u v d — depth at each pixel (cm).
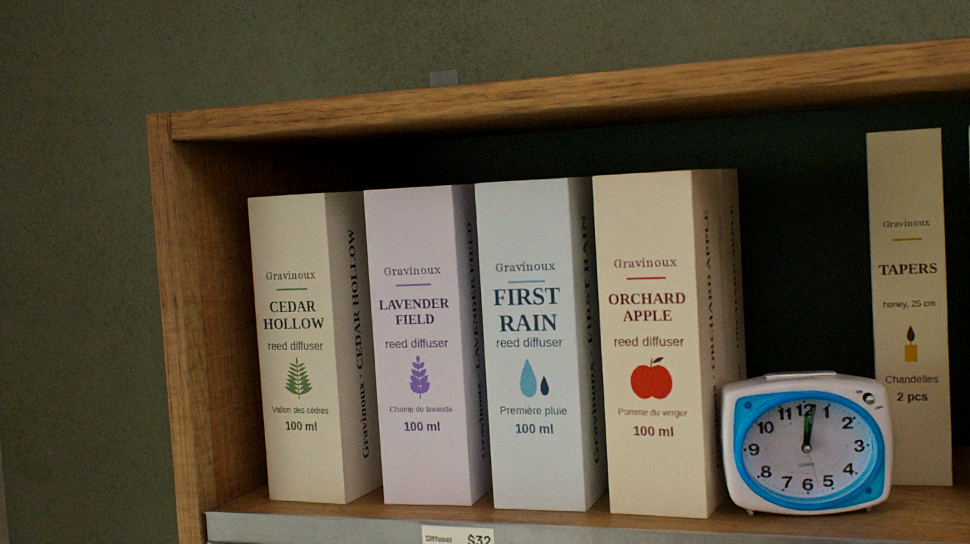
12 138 137.3
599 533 83.3
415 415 92.6
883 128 103.4
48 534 140.5
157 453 134.1
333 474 94.8
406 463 93.2
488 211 88.8
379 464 99.7
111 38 131.5
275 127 88.9
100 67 132.3
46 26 134.3
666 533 81.4
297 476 96.2
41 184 136.5
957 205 101.9
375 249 92.4
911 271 88.9
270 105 88.9
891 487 90.0
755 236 108.0
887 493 82.8
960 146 101.4
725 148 108.2
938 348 88.8
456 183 117.6
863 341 105.5
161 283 93.6
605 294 86.2
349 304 95.9
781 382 83.1
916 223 88.5
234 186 100.3
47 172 136.0
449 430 91.9
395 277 92.1
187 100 128.8
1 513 141.6
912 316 89.1
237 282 100.2
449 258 90.7
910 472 90.1
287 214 94.4
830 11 105.2
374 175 120.6
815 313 106.7
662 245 84.1
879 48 73.8
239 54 126.1
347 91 122.1
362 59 121.2
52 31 134.1
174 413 94.2
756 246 108.0
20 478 141.2
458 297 90.8
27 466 140.7
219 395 97.2
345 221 95.7
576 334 87.4
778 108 98.1
